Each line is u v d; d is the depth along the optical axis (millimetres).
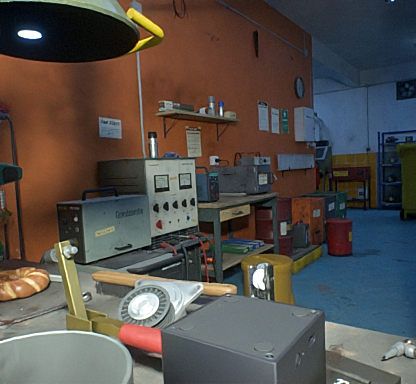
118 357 191
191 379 249
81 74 2327
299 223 4043
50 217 2157
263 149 4355
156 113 2856
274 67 4593
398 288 2986
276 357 217
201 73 3357
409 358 375
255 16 4189
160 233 2260
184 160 2447
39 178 2102
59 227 1796
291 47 5023
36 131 2087
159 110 2861
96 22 675
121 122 2592
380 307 2622
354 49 6463
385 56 7004
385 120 7855
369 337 423
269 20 4478
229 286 505
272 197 3310
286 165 4763
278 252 3408
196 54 3295
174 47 3052
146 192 2163
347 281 3224
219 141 3597
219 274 2624
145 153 2750
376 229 5548
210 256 2828
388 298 2783
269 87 4481
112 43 691
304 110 5012
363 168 7589
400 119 7687
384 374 336
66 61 725
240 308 296
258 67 4250
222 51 3638
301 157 5181
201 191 2695
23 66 2026
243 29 3971
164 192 2289
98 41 700
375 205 8114
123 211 1886
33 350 207
